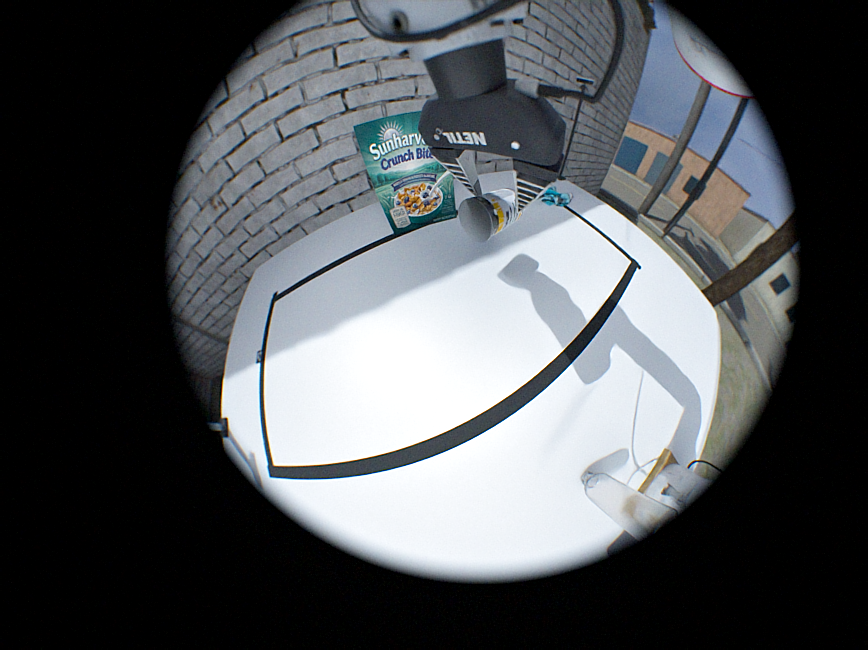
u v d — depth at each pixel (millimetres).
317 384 145
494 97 59
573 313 271
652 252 408
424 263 341
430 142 119
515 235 413
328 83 181
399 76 304
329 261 334
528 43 323
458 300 287
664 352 186
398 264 337
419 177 316
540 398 178
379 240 390
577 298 292
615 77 554
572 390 180
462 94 59
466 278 320
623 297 289
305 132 247
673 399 113
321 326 218
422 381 191
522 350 230
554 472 94
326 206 492
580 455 105
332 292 274
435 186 352
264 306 203
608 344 224
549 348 230
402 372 196
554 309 277
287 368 138
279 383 110
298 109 172
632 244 426
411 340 232
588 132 992
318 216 490
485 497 74
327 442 84
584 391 176
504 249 377
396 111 410
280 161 236
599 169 1570
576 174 1388
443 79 50
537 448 125
